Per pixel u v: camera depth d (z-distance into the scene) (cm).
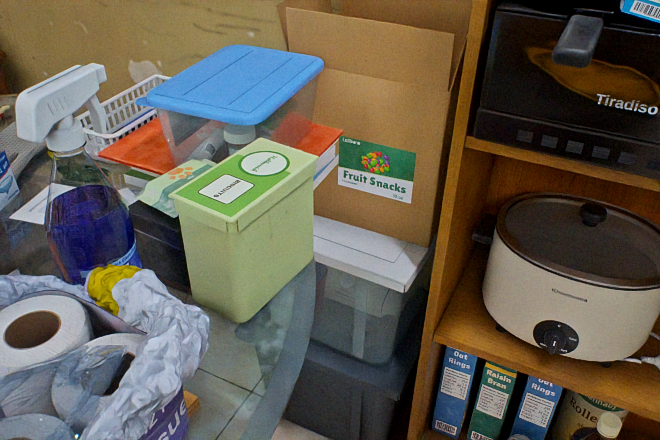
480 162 98.8
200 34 131.7
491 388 117.5
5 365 45.3
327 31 90.6
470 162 89.7
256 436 138.6
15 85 171.9
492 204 118.6
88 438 36.9
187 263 64.9
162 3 132.0
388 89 91.9
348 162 102.6
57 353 46.3
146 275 46.5
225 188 61.0
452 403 123.7
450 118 92.6
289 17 92.1
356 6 108.4
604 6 67.6
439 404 125.7
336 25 89.3
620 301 88.3
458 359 116.2
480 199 111.3
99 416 37.7
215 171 63.8
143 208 69.0
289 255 68.9
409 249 104.7
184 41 134.9
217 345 161.6
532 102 70.4
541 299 93.5
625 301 88.2
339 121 99.0
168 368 40.3
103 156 87.0
